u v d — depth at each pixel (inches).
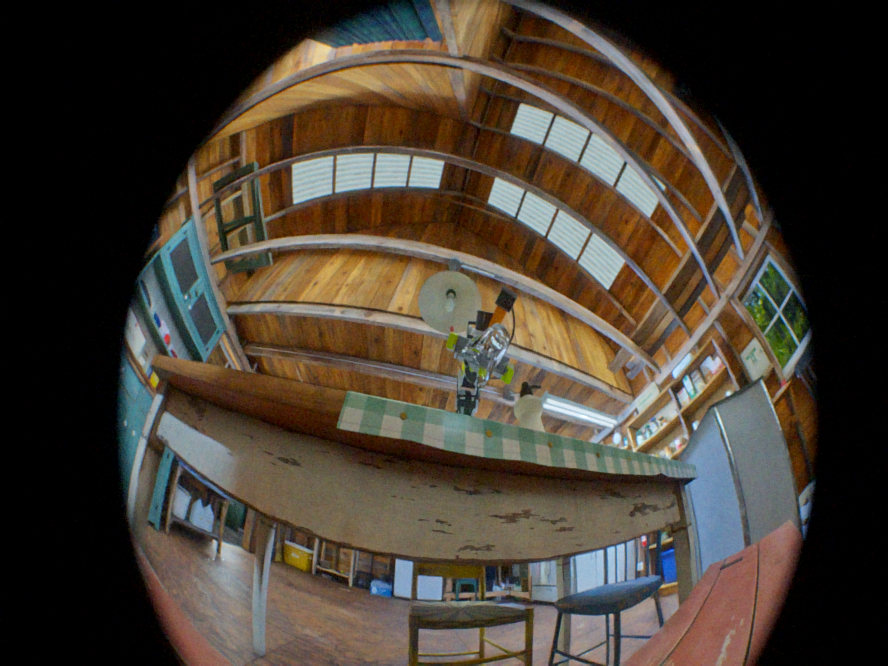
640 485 16.18
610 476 14.35
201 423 6.83
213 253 28.62
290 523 7.83
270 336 71.55
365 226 98.41
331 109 32.24
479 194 112.98
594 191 71.99
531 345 83.61
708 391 47.02
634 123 31.06
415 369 93.14
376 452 11.11
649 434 76.93
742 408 12.29
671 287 50.38
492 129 74.73
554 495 13.08
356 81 16.31
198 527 30.09
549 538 11.65
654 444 78.21
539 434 11.59
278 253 69.74
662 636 5.61
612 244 42.73
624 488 15.30
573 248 100.66
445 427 10.11
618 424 104.73
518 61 34.45
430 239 108.50
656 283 75.58
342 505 9.30
